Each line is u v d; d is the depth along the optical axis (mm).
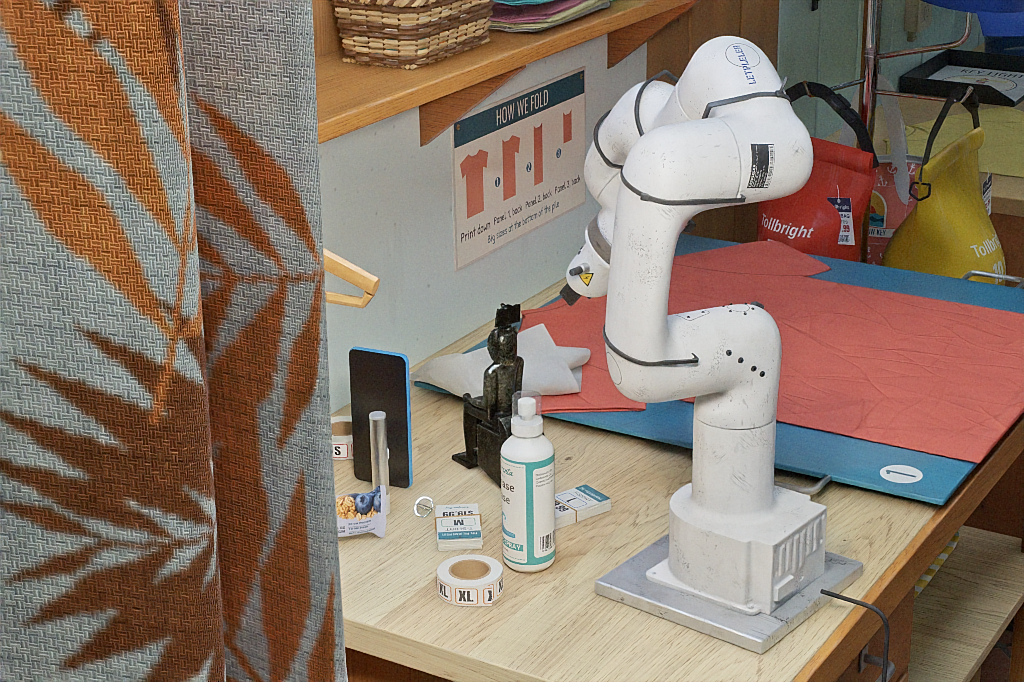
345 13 2046
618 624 1755
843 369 2284
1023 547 2670
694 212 1587
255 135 489
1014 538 2716
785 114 1608
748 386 1706
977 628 2474
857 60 3675
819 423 2133
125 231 454
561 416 2179
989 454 2101
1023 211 3178
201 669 496
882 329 2413
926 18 3876
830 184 2848
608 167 1820
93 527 488
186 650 494
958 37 4215
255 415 524
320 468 516
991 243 2913
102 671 505
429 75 2013
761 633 1705
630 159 1583
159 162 445
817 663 1682
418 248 2347
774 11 3266
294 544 531
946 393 2207
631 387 1671
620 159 1818
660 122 1722
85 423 477
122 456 477
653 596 1774
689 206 1574
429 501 2013
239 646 560
